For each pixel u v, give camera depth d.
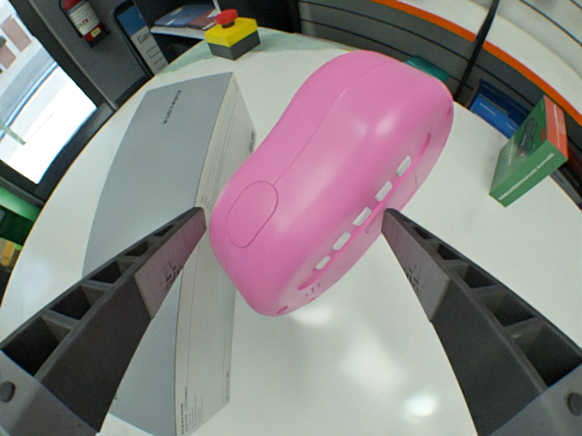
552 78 0.229
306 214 0.073
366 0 0.553
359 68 0.070
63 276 0.261
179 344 0.127
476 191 0.237
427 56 0.600
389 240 0.092
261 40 0.378
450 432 0.153
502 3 0.280
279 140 0.082
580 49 0.186
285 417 0.185
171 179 0.163
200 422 0.134
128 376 0.118
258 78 0.334
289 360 0.204
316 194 0.072
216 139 0.180
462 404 0.163
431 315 0.056
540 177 0.156
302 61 0.339
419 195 0.243
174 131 0.180
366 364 0.195
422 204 0.240
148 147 0.179
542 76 0.231
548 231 0.205
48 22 0.618
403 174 0.090
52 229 0.295
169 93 0.202
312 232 0.073
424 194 0.243
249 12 0.659
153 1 0.799
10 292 0.267
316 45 0.354
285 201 0.076
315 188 0.073
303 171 0.076
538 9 0.212
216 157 0.182
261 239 0.077
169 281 0.069
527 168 0.164
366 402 0.182
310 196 0.073
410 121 0.063
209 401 0.154
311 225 0.072
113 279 0.055
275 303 0.088
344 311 0.215
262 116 0.303
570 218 0.203
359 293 0.218
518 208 0.222
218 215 0.090
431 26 0.498
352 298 0.218
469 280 0.055
